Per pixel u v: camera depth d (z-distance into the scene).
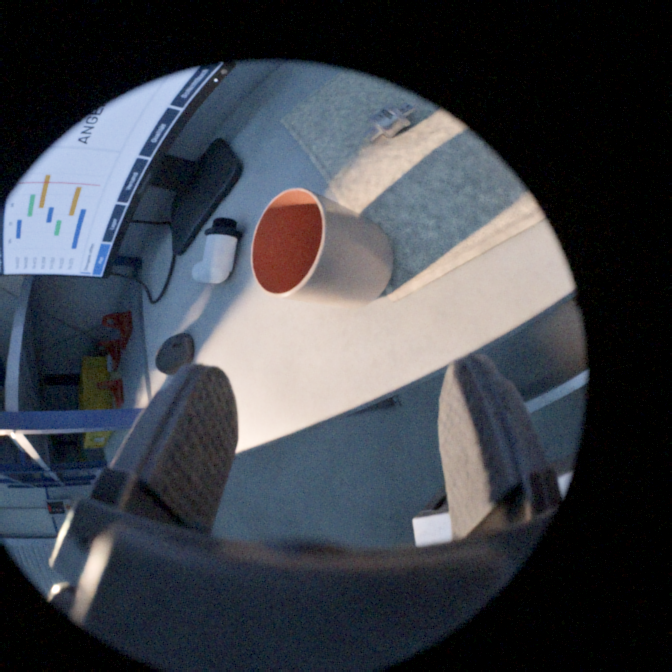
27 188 0.246
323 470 1.368
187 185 0.457
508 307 0.136
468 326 0.162
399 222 0.191
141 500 0.056
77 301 0.824
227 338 0.377
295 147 0.276
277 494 1.617
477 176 0.128
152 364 0.608
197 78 0.204
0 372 0.960
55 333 0.925
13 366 0.438
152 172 0.358
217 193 0.381
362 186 0.212
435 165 0.154
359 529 1.188
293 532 1.514
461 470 0.064
